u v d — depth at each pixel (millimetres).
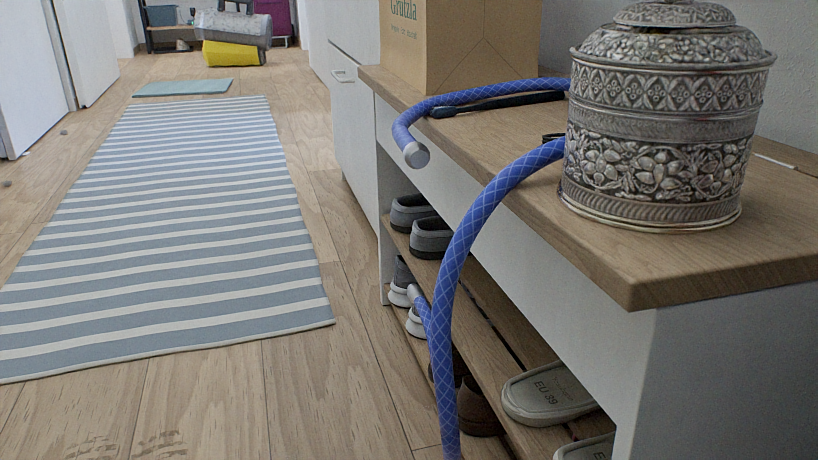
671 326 345
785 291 359
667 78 337
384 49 974
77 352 1053
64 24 2741
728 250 349
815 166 485
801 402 409
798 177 462
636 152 360
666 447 389
